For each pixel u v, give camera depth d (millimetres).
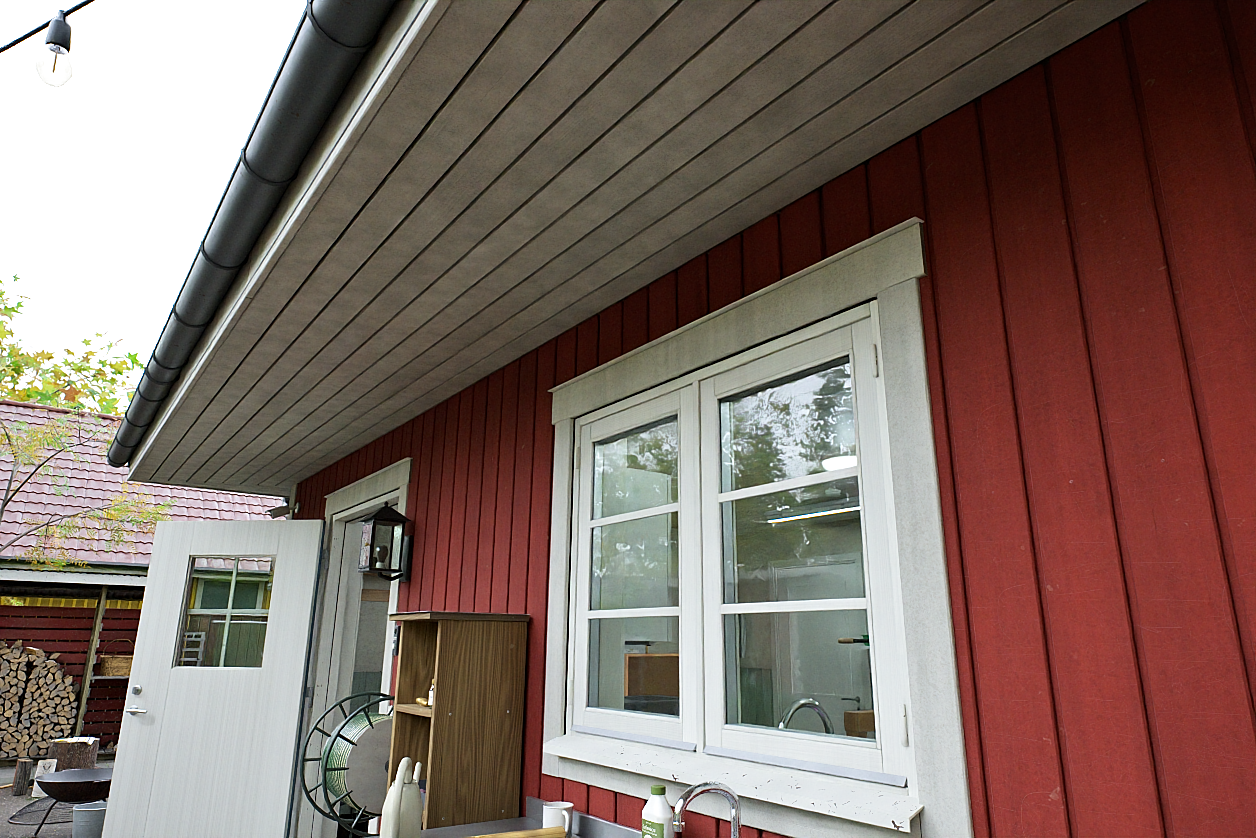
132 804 4225
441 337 2795
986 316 1456
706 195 1895
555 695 2378
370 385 3327
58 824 6234
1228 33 1220
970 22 1363
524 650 2545
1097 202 1327
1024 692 1286
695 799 1832
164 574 4564
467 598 2999
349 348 2909
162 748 4287
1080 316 1319
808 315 1804
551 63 1469
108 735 10151
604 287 2390
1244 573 1079
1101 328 1287
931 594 1438
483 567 2936
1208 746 1078
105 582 9773
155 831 4170
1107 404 1259
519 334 2760
